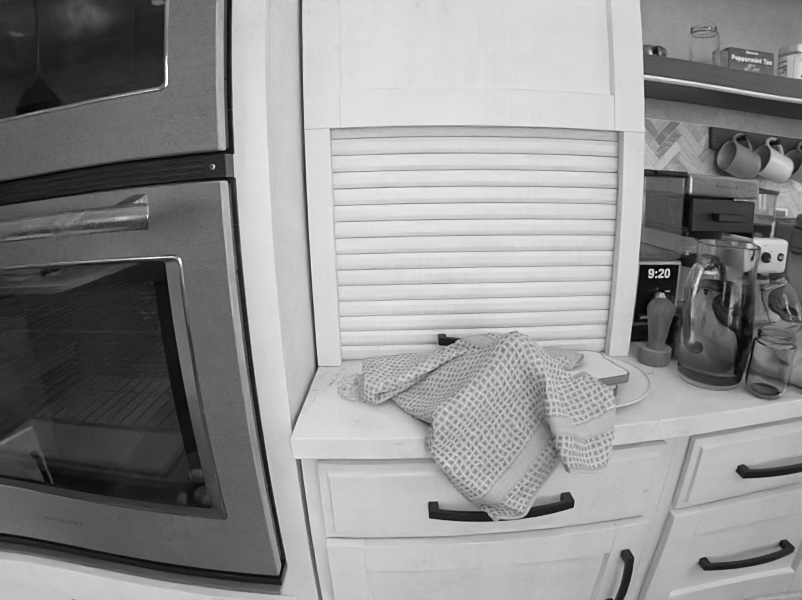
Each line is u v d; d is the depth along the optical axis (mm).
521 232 746
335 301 750
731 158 1053
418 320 782
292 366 618
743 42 999
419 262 757
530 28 650
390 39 656
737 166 991
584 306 776
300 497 625
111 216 405
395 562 632
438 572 649
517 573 652
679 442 608
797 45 839
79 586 675
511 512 559
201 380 526
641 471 595
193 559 604
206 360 520
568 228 743
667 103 1052
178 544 596
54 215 408
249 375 566
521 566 648
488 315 782
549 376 531
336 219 741
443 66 667
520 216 740
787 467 567
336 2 633
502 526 615
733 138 1007
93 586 672
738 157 977
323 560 657
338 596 653
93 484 592
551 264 760
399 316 783
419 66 667
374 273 763
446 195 730
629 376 665
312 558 668
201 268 493
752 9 974
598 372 634
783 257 845
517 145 710
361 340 791
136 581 668
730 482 607
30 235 410
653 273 803
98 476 605
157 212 477
